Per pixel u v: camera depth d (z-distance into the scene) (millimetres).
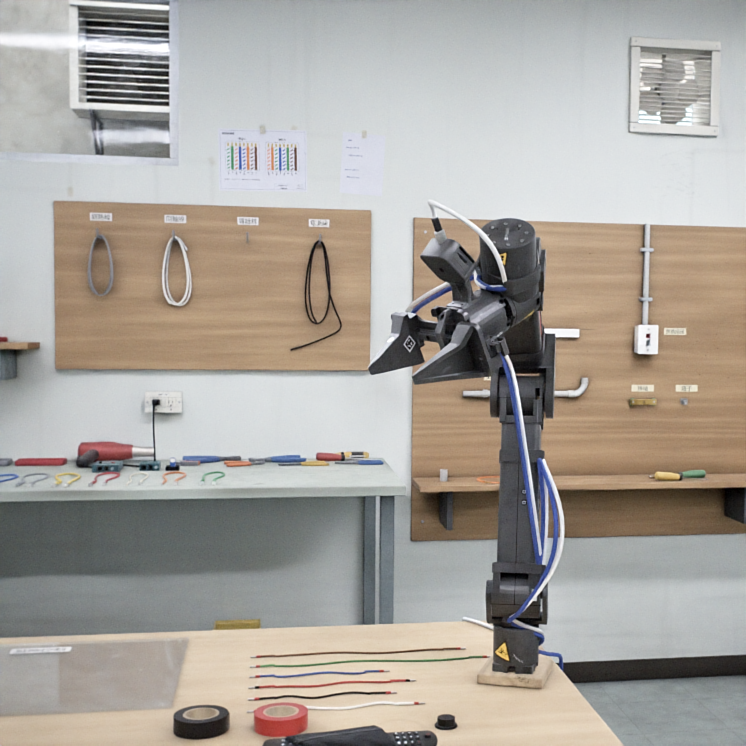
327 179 3927
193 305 3849
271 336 3903
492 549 4116
